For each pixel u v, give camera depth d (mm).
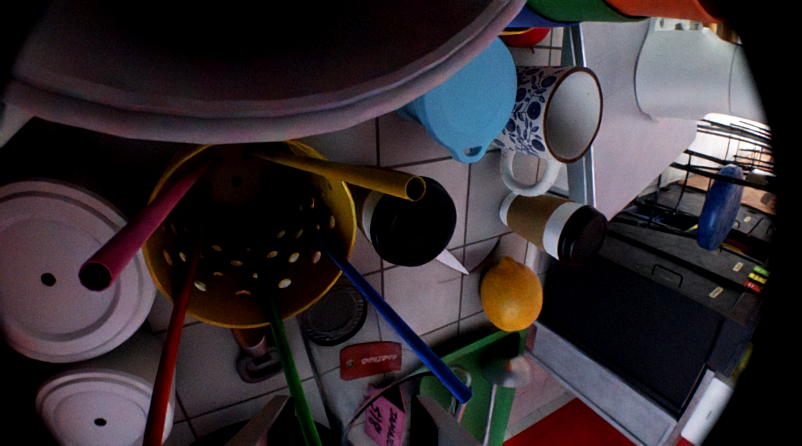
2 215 165
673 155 653
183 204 255
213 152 253
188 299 166
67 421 212
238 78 54
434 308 421
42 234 183
